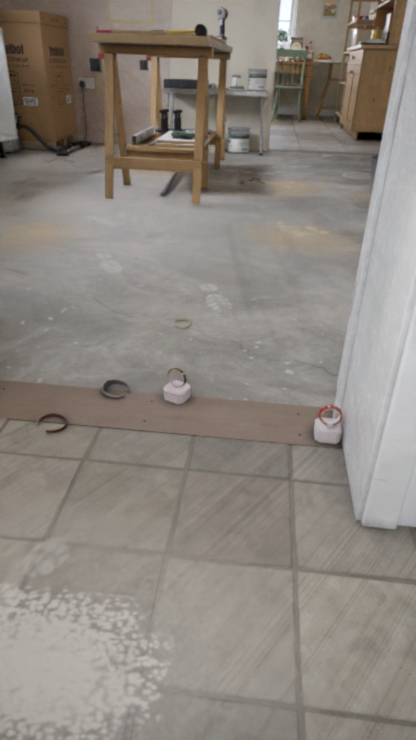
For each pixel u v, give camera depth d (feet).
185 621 2.440
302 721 2.091
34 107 14.358
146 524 2.938
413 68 2.564
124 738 2.021
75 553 2.755
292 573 2.687
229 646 2.342
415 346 2.375
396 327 2.469
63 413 3.831
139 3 14.658
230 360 4.603
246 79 15.287
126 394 4.075
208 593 2.571
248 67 15.131
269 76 15.187
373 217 3.071
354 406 3.294
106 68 9.107
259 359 4.635
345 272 6.698
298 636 2.398
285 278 6.443
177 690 2.177
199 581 2.629
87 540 2.829
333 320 5.405
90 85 15.789
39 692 2.154
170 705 2.120
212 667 2.259
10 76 14.042
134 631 2.388
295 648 2.348
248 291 6.034
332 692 2.186
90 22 15.012
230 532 2.907
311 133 20.827
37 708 2.102
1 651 2.289
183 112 15.902
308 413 3.925
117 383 4.182
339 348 4.865
